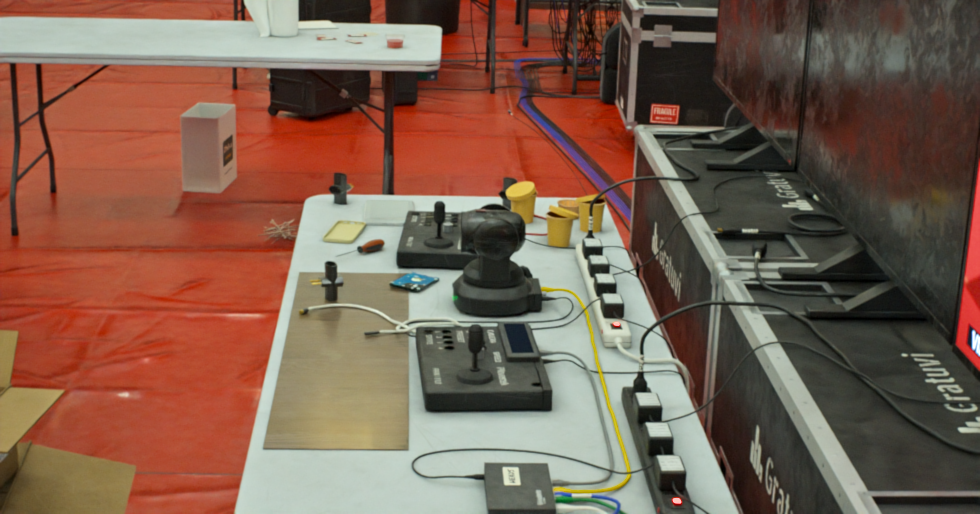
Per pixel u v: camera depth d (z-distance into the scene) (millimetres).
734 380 2709
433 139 7619
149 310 5216
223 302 5313
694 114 7270
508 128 7888
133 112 7995
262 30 6077
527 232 3695
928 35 2362
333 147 7410
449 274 3383
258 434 2569
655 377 2858
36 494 2598
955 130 2241
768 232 3072
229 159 6710
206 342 4954
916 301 2401
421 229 3550
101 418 4372
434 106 8323
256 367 4768
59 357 4794
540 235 3622
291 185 6750
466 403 2672
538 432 2611
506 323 2950
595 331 3076
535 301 3152
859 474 2052
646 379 2847
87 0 11430
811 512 2172
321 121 7916
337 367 2851
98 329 5033
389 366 2863
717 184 3412
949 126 2266
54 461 2725
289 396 2717
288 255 5824
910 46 2447
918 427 2198
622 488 2421
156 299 5321
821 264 2828
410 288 3259
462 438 2580
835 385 2344
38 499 2584
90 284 5447
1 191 6533
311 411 2659
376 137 7624
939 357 2468
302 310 3105
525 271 3332
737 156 3678
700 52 7176
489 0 8993
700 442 2592
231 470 4086
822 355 2462
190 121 6514
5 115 7859
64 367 4718
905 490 2010
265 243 5955
